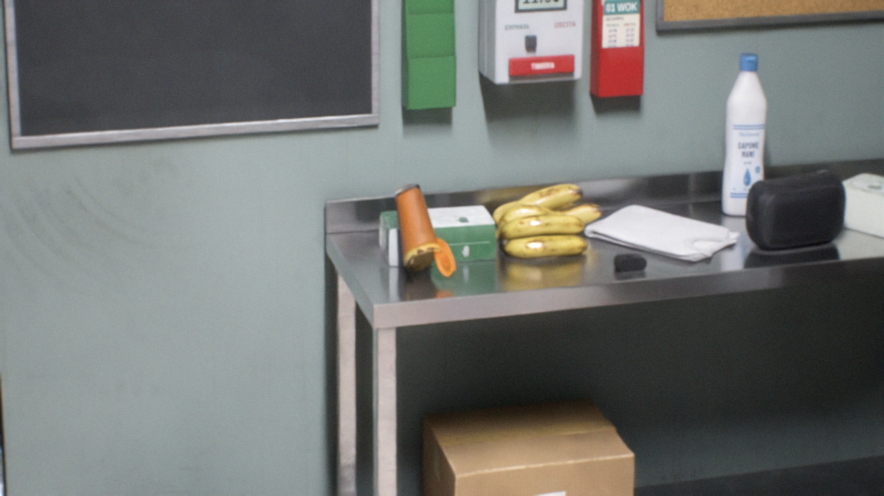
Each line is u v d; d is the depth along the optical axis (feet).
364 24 11.921
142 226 11.837
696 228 12.123
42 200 11.607
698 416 13.389
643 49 12.374
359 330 12.448
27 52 11.328
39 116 11.440
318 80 11.917
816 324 13.505
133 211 11.797
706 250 11.723
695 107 12.807
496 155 12.449
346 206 12.098
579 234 12.135
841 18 12.895
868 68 13.140
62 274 11.755
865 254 11.778
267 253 12.128
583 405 12.595
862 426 13.831
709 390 13.365
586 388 13.063
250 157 11.943
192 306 12.060
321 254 12.241
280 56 11.806
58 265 11.733
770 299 13.341
